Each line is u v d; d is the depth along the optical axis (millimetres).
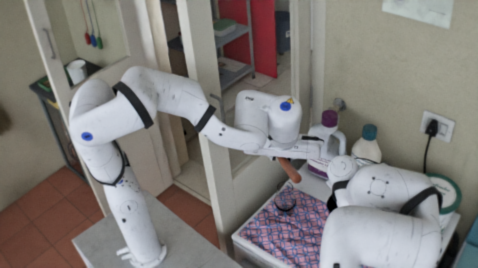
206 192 2640
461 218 1339
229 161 1259
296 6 1248
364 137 1280
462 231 1363
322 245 558
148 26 2121
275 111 912
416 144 1320
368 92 1345
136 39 2049
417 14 1069
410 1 1064
